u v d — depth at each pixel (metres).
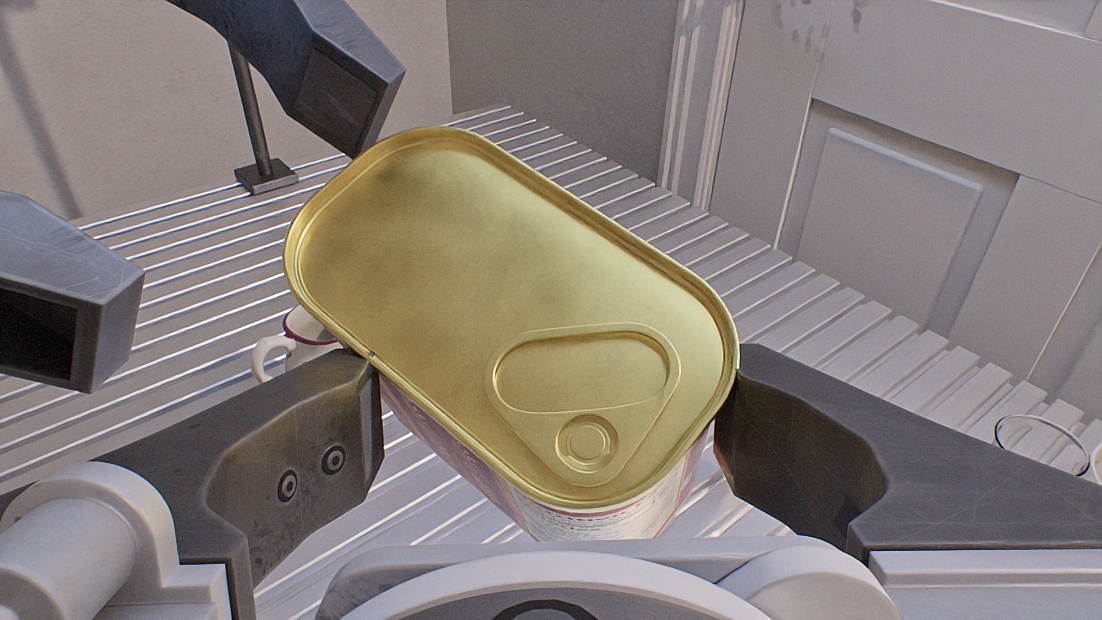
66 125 1.240
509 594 0.056
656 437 0.147
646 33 1.194
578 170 1.055
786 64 1.027
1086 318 0.872
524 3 1.390
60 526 0.076
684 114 1.175
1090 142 0.794
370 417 0.154
